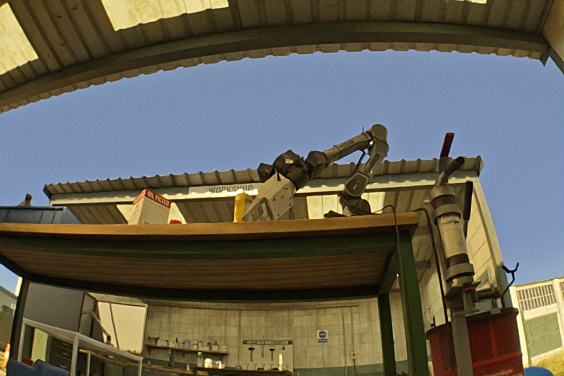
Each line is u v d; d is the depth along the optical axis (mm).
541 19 2332
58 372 907
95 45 2463
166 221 1029
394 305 6793
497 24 2430
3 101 2554
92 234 882
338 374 6029
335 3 2367
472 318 843
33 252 1040
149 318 6835
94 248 886
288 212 4787
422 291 6528
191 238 885
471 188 1014
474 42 2413
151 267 1067
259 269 1060
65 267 1139
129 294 1226
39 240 906
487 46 2431
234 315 6875
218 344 6497
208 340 6550
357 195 1039
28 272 1270
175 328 6706
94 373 4491
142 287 1243
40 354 3111
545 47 2359
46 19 2096
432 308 5809
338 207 4708
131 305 4348
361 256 996
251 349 6350
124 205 4640
